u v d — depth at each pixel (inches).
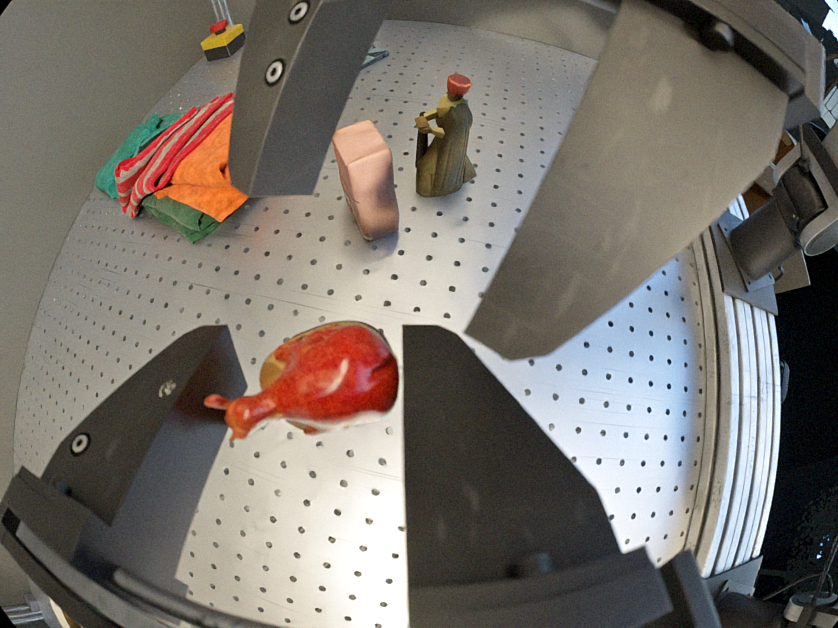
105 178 12.28
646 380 10.61
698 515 8.23
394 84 15.87
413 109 15.01
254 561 8.07
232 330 10.86
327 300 11.35
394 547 8.63
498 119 14.95
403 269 11.82
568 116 15.51
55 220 11.08
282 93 2.57
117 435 1.98
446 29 19.09
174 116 15.01
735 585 5.48
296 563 8.21
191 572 7.65
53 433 8.42
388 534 8.78
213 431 3.10
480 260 12.04
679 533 8.39
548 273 2.04
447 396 2.80
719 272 10.50
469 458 2.24
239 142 2.93
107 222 12.64
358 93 15.52
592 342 11.08
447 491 2.00
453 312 11.33
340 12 2.36
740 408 8.74
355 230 12.34
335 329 3.58
